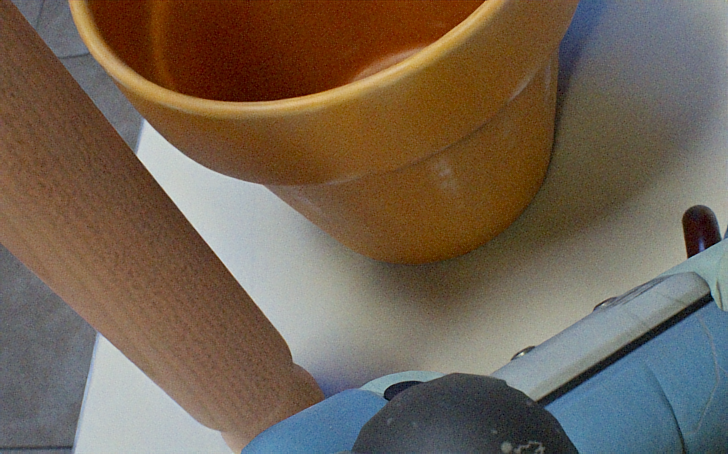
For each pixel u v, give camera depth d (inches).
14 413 59.43
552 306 15.46
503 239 16.14
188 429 16.06
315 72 17.25
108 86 68.54
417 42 17.52
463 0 16.73
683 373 3.55
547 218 16.11
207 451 15.82
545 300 15.53
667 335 3.60
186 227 11.67
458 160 13.54
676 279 3.74
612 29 17.33
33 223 9.99
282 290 16.72
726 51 16.61
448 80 11.71
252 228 17.38
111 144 10.31
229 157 12.57
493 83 12.13
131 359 12.45
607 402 3.45
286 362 13.90
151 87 12.18
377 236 15.13
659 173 15.97
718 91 16.33
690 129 16.17
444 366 15.47
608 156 16.32
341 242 16.29
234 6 15.88
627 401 3.46
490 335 15.50
